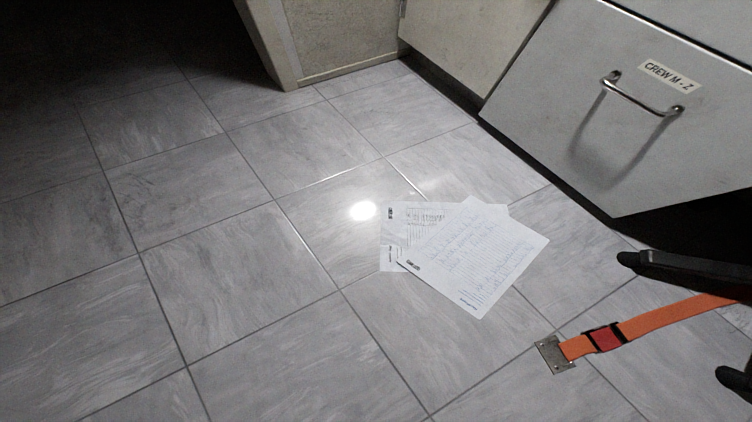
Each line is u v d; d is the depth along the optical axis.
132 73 0.780
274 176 0.632
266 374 0.450
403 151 0.678
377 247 0.559
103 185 0.607
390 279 0.529
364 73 0.811
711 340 0.496
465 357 0.471
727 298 0.527
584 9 0.386
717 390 0.459
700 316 0.515
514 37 0.492
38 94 0.730
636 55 0.372
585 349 0.479
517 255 0.559
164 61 0.808
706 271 0.476
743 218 0.537
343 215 0.590
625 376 0.465
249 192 0.610
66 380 0.438
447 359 0.468
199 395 0.434
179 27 0.889
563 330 0.496
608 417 0.437
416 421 0.427
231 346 0.468
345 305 0.504
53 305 0.489
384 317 0.497
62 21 0.885
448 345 0.479
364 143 0.686
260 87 0.769
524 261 0.554
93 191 0.599
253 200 0.601
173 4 0.950
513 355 0.474
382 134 0.701
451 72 0.673
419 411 0.433
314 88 0.774
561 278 0.540
